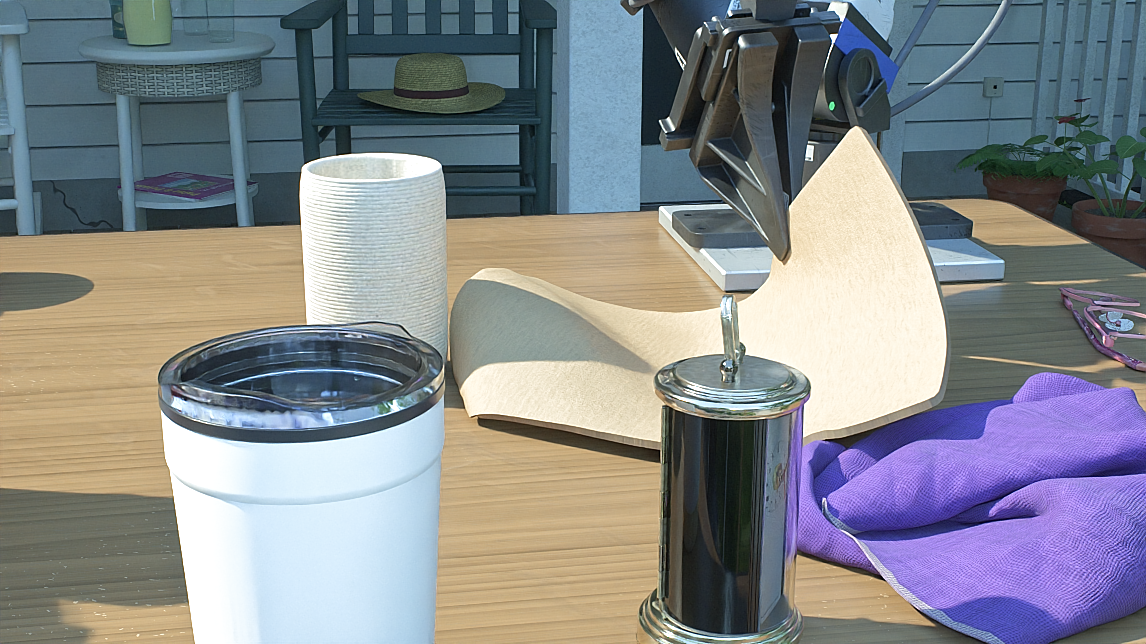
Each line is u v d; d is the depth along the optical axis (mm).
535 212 3557
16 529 626
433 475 462
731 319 498
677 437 504
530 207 3959
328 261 753
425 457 452
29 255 1047
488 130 4356
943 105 4590
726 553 505
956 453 627
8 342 863
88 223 4221
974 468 612
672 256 1050
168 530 626
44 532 623
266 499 430
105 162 4186
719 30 811
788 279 838
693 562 510
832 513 610
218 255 1049
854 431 657
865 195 782
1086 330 879
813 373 748
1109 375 815
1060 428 636
